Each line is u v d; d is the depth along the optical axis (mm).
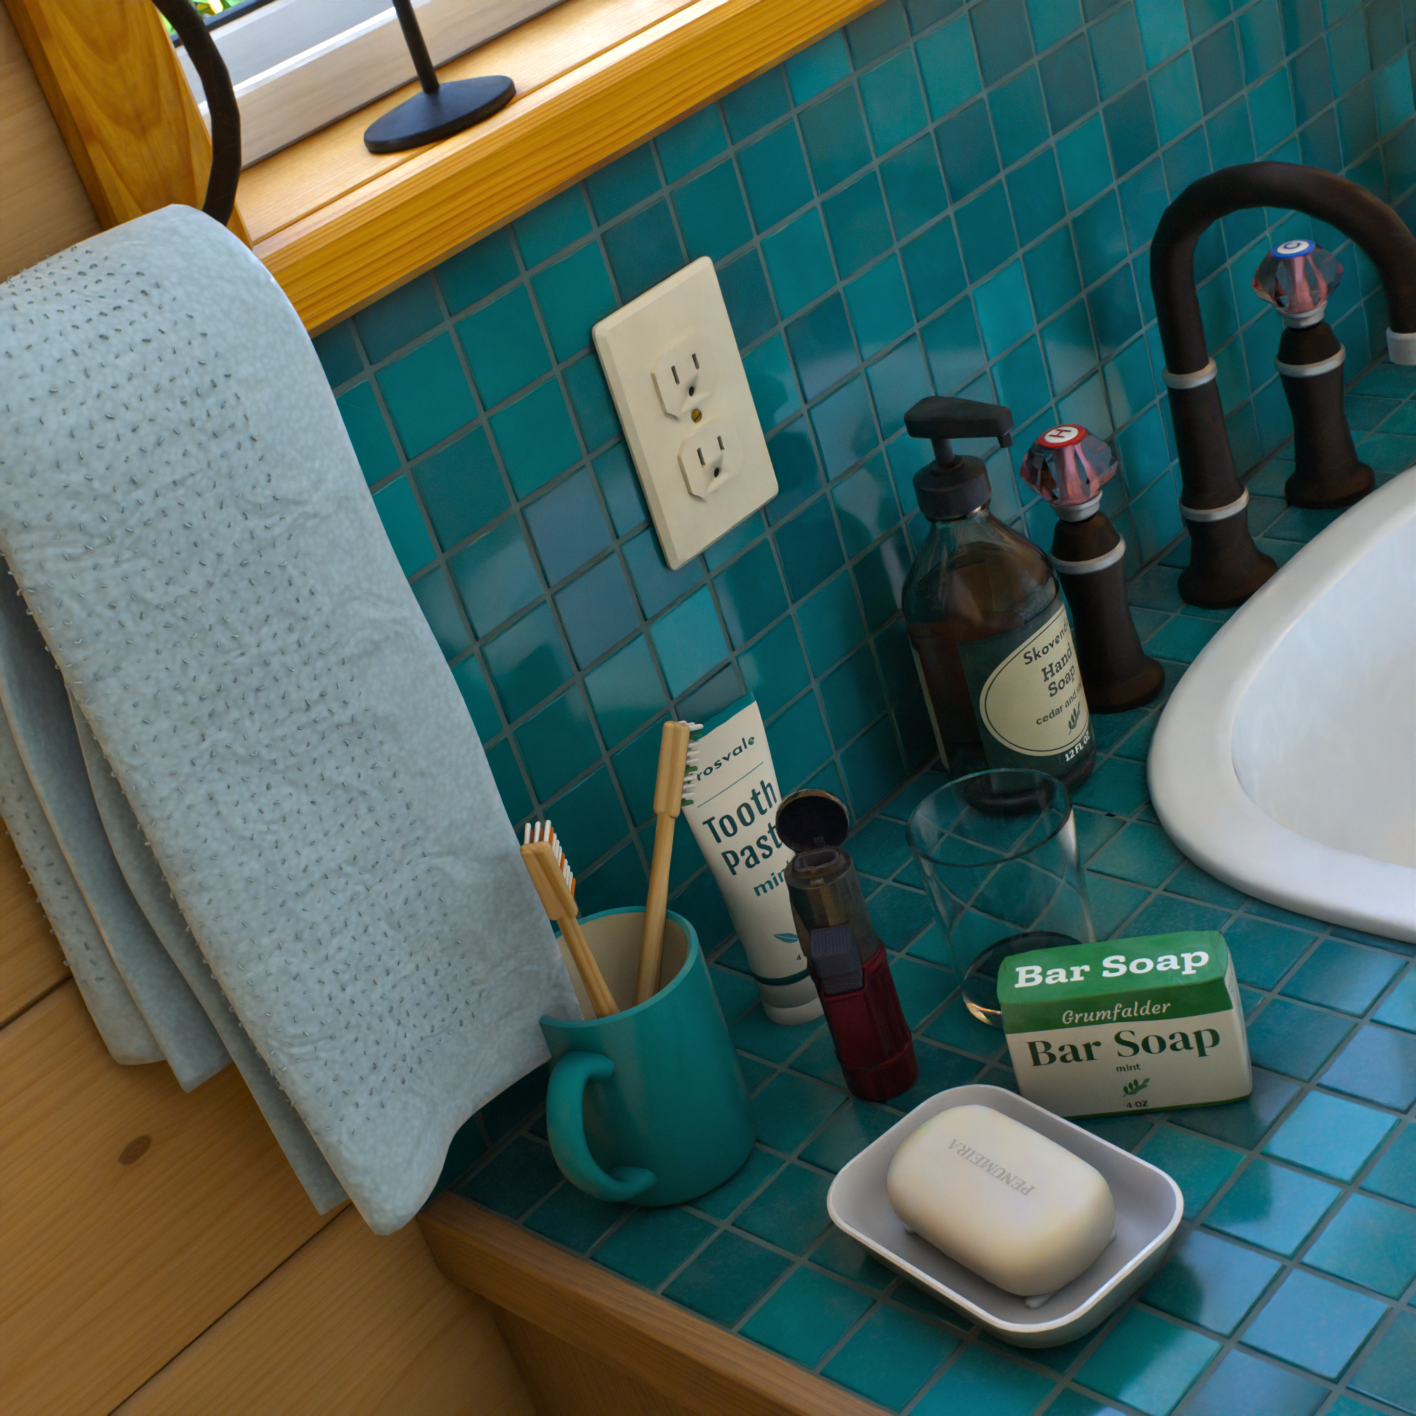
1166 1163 847
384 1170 800
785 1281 850
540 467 911
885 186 1027
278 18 944
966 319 1083
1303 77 1251
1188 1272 799
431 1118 824
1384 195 1334
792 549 1025
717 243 958
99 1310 844
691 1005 864
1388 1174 812
